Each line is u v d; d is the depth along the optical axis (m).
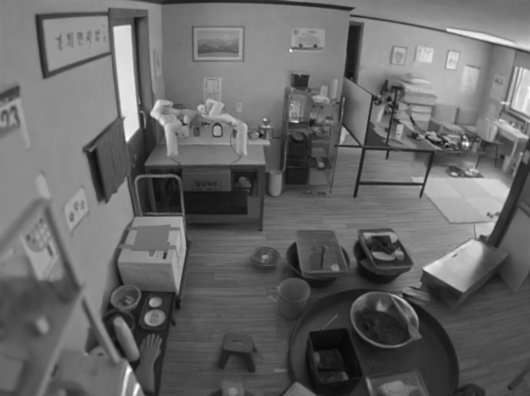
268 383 1.874
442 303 2.463
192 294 2.516
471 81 5.877
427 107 5.620
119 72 2.496
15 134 0.607
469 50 5.539
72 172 1.581
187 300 2.457
